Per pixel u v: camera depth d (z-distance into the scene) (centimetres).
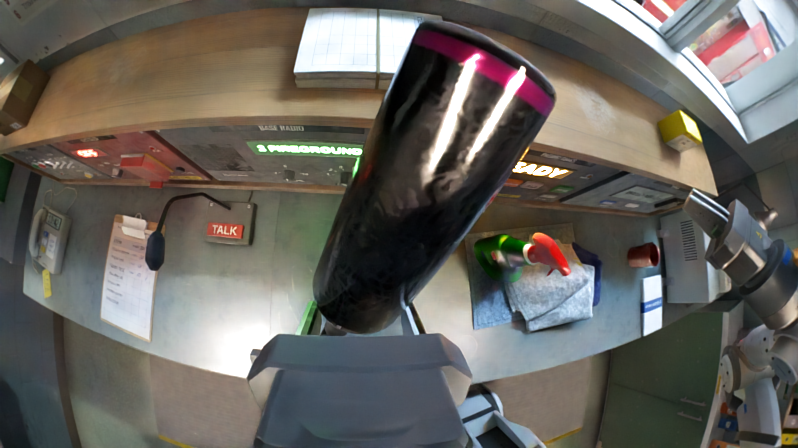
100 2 19.9
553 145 31.9
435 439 7.0
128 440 77.9
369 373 10.3
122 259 46.9
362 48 28.3
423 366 10.7
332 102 29.2
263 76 29.3
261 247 53.7
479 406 56.2
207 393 100.5
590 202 59.4
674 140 36.1
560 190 50.5
